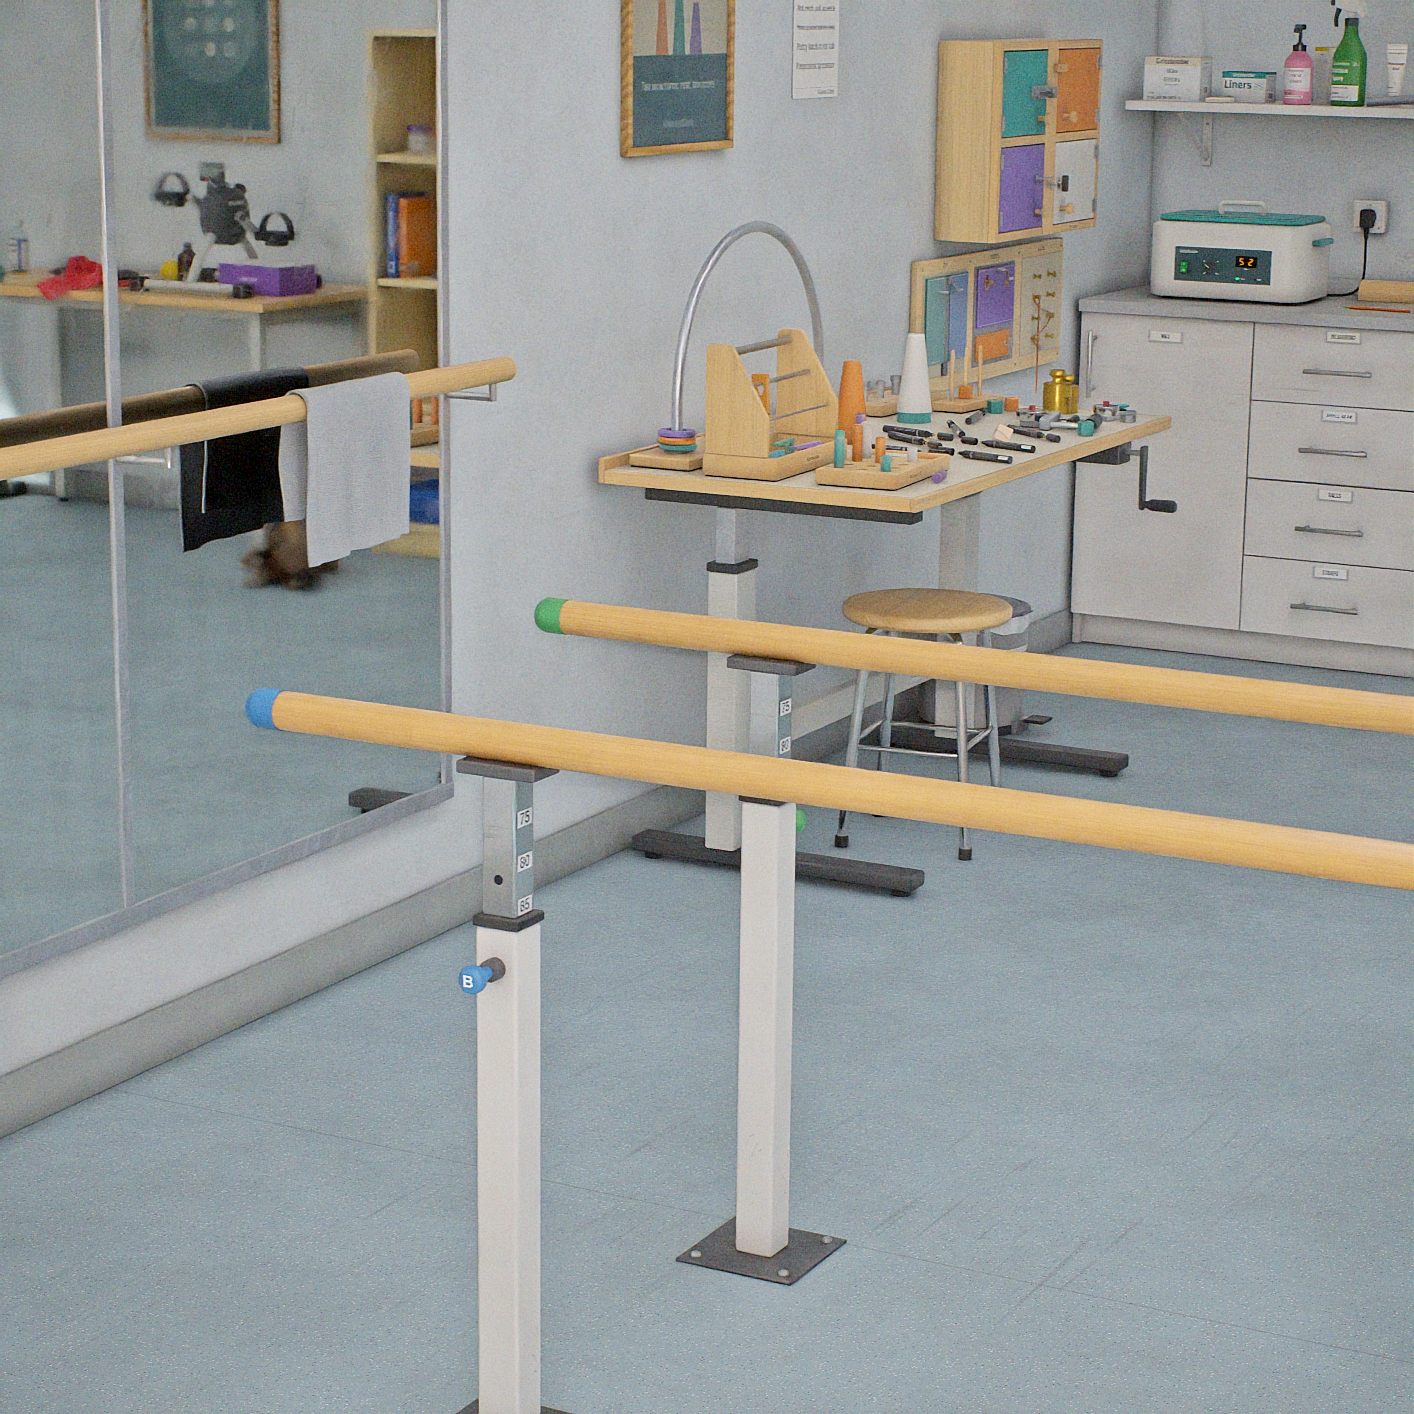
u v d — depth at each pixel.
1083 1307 4.090
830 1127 4.722
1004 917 5.792
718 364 5.806
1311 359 7.759
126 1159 4.561
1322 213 8.202
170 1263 4.196
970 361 7.419
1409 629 7.771
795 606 6.791
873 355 6.994
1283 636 7.968
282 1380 3.850
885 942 5.633
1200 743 7.138
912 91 7.018
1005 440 6.251
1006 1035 5.143
